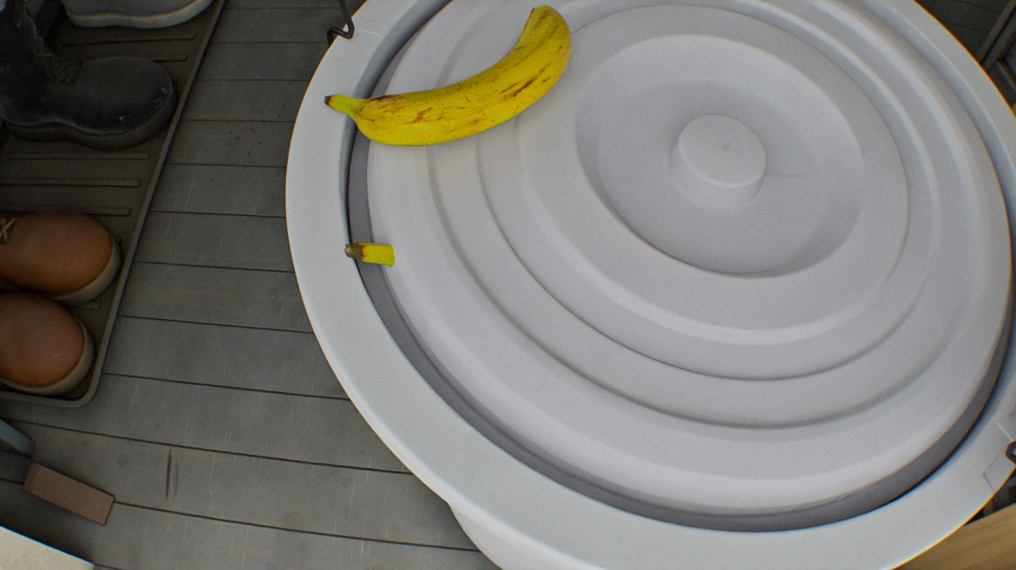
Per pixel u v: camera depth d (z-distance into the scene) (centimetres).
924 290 40.0
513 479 36.1
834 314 39.0
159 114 110.7
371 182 44.0
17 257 94.6
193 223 107.7
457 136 41.6
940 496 35.2
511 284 40.4
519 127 44.4
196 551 88.7
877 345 38.6
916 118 45.3
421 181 42.5
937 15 126.9
